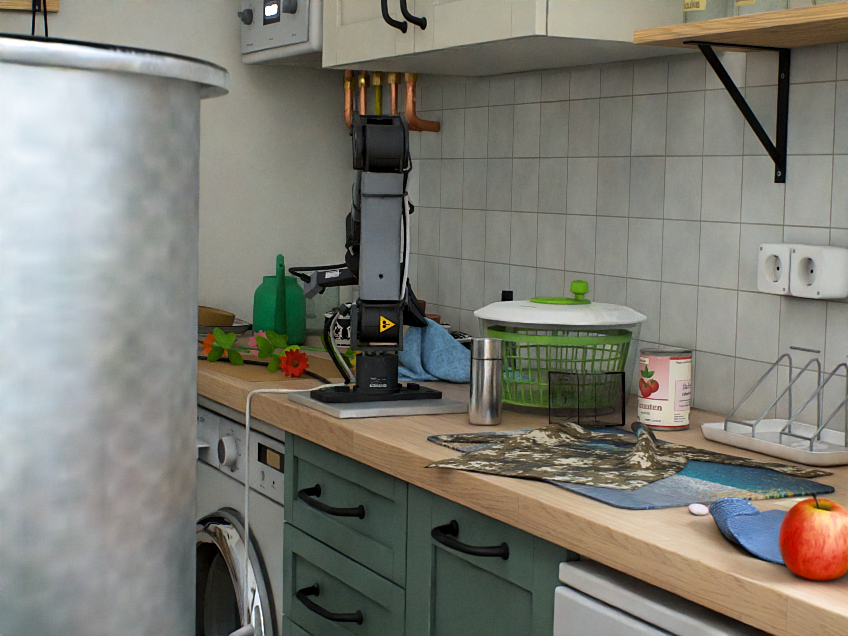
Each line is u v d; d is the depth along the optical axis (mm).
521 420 2244
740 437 2024
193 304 1175
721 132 2338
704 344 2386
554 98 2776
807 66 2157
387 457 2021
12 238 959
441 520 1928
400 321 2338
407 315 2698
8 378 964
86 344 1013
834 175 2111
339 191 3580
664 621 1471
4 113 948
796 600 1287
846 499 1709
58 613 1007
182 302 1136
